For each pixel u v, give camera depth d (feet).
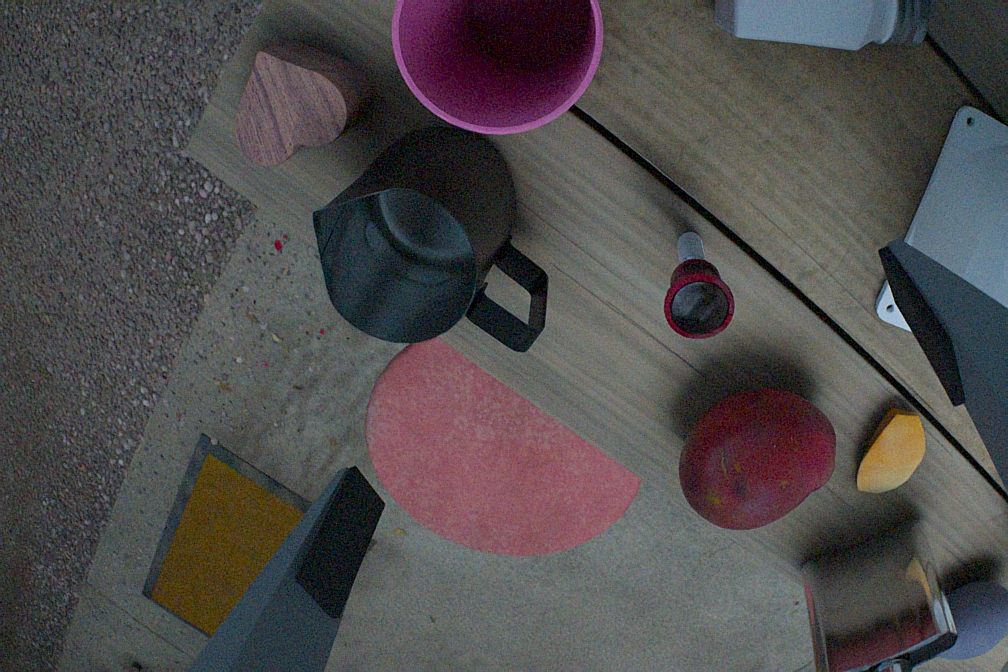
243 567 5.419
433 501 2.868
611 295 1.381
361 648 5.710
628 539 4.789
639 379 1.450
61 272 4.506
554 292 1.393
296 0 1.206
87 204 4.243
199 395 4.751
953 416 1.396
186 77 3.798
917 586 1.344
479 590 5.181
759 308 1.352
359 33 1.223
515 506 2.826
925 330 0.315
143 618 6.132
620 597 5.043
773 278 1.324
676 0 1.135
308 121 1.168
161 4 3.607
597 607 5.115
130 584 5.909
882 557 1.476
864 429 1.435
